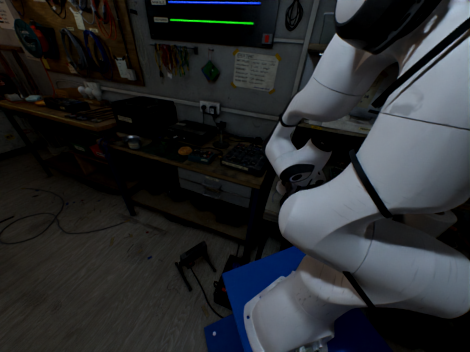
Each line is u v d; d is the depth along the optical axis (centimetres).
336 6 21.0
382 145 18.8
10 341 89.8
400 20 16.3
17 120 221.0
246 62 114.0
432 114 15.1
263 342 38.4
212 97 134.8
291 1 91.8
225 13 103.0
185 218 141.0
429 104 15.2
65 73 171.5
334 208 23.0
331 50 29.5
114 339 93.5
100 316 100.9
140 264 127.0
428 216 65.0
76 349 89.3
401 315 88.0
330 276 31.0
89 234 143.6
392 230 23.1
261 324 39.1
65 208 164.0
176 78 136.6
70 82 178.1
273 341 36.3
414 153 16.5
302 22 94.7
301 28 96.1
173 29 117.3
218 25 107.4
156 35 123.1
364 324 45.1
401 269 21.0
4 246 129.9
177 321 101.8
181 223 158.9
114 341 92.9
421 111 15.7
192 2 104.3
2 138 213.3
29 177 196.2
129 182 172.9
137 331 96.8
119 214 163.2
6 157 224.2
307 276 33.0
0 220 147.9
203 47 118.1
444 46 14.2
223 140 133.4
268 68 111.6
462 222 74.6
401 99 17.3
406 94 16.9
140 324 99.4
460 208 86.3
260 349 39.0
